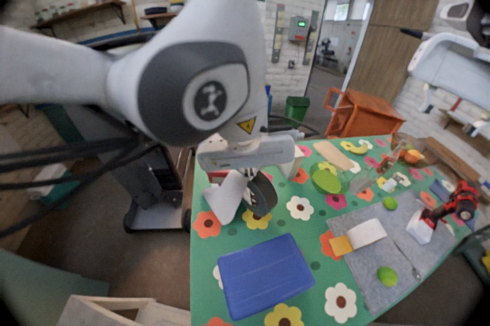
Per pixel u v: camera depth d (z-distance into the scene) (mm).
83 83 108
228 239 373
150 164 1004
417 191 482
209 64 88
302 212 437
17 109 789
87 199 1164
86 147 85
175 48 80
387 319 560
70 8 797
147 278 780
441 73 126
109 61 119
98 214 1069
